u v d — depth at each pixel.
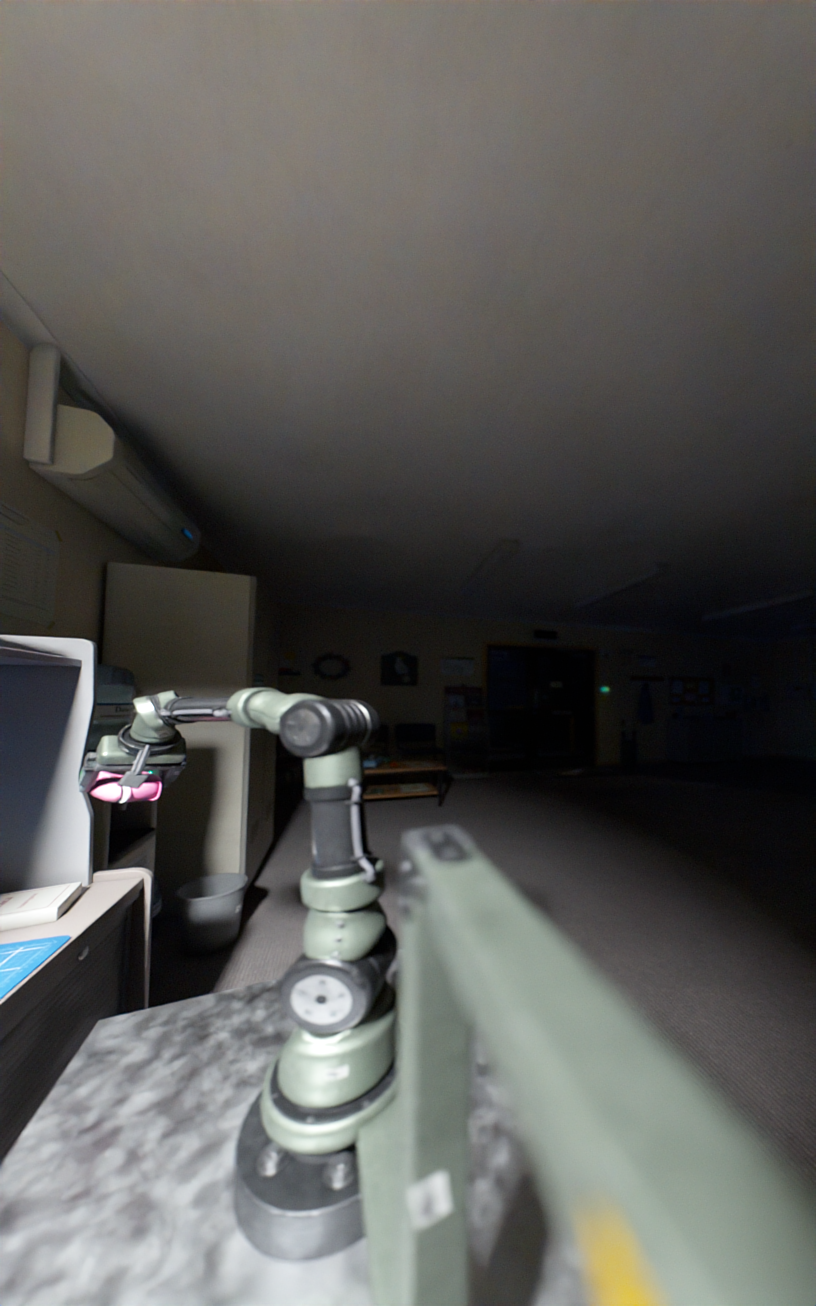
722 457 1.808
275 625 2.333
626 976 1.307
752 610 4.410
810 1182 0.747
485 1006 0.110
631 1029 0.091
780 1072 0.970
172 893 1.655
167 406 1.520
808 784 4.479
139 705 0.519
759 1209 0.059
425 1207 0.193
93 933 0.686
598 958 1.398
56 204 0.901
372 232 0.951
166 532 1.812
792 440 1.688
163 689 1.668
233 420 1.593
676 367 1.326
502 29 0.662
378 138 0.792
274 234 0.956
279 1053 0.399
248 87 0.727
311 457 1.831
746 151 0.806
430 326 1.188
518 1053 0.091
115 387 1.429
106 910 0.712
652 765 5.766
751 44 0.676
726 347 1.250
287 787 3.980
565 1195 0.073
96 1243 0.314
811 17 0.649
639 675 5.945
